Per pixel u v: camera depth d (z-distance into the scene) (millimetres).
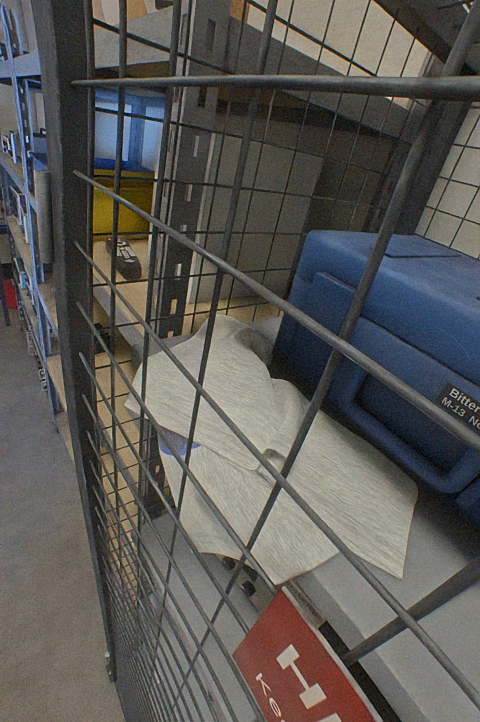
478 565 62
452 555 226
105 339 1109
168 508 193
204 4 281
